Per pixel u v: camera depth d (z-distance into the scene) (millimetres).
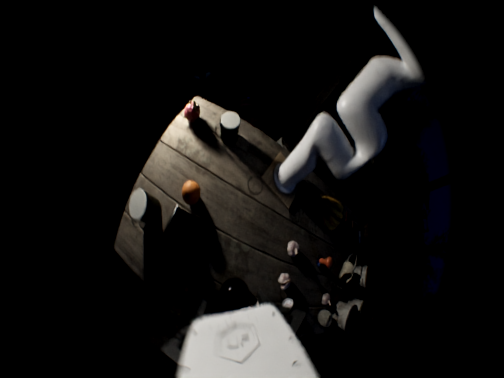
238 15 1002
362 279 514
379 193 3145
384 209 2068
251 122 1228
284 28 1296
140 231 255
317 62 1395
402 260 2300
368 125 159
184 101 1177
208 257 344
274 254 433
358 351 1441
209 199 386
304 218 522
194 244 335
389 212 1828
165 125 1015
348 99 166
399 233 2673
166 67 708
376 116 142
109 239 500
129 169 717
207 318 82
